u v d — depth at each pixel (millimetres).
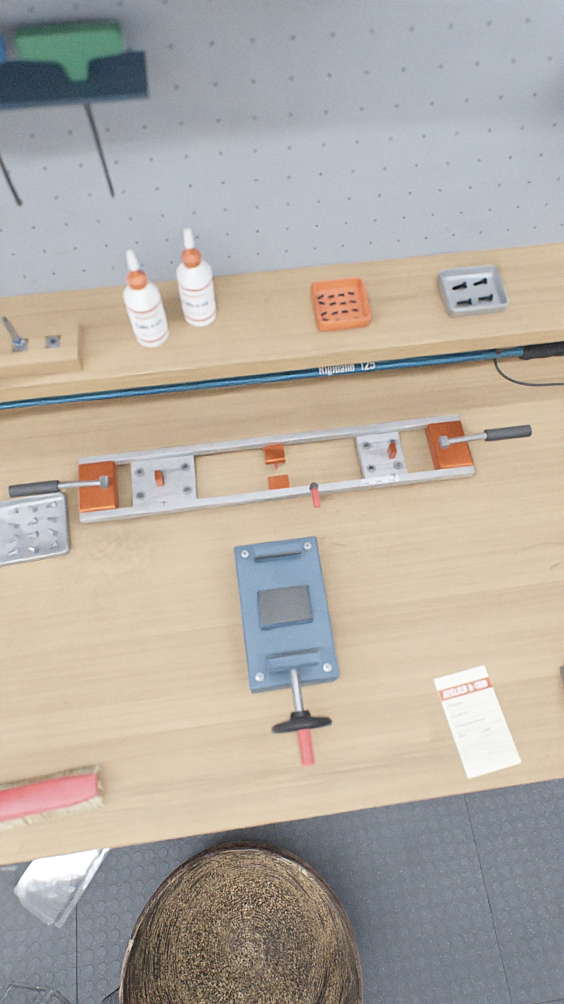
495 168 755
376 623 903
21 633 891
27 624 896
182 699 858
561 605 917
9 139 639
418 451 1014
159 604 910
